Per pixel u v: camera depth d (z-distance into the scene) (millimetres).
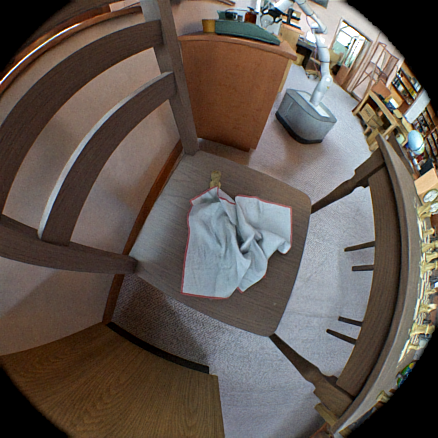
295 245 348
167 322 675
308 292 714
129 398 209
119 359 383
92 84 212
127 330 645
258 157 974
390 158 139
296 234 357
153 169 748
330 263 759
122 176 528
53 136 188
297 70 1823
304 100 832
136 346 533
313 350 586
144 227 359
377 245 190
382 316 106
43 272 237
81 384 150
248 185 395
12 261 126
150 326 663
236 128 813
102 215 482
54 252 118
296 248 346
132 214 696
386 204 177
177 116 295
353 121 1361
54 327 249
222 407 473
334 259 766
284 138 1048
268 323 293
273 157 979
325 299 692
